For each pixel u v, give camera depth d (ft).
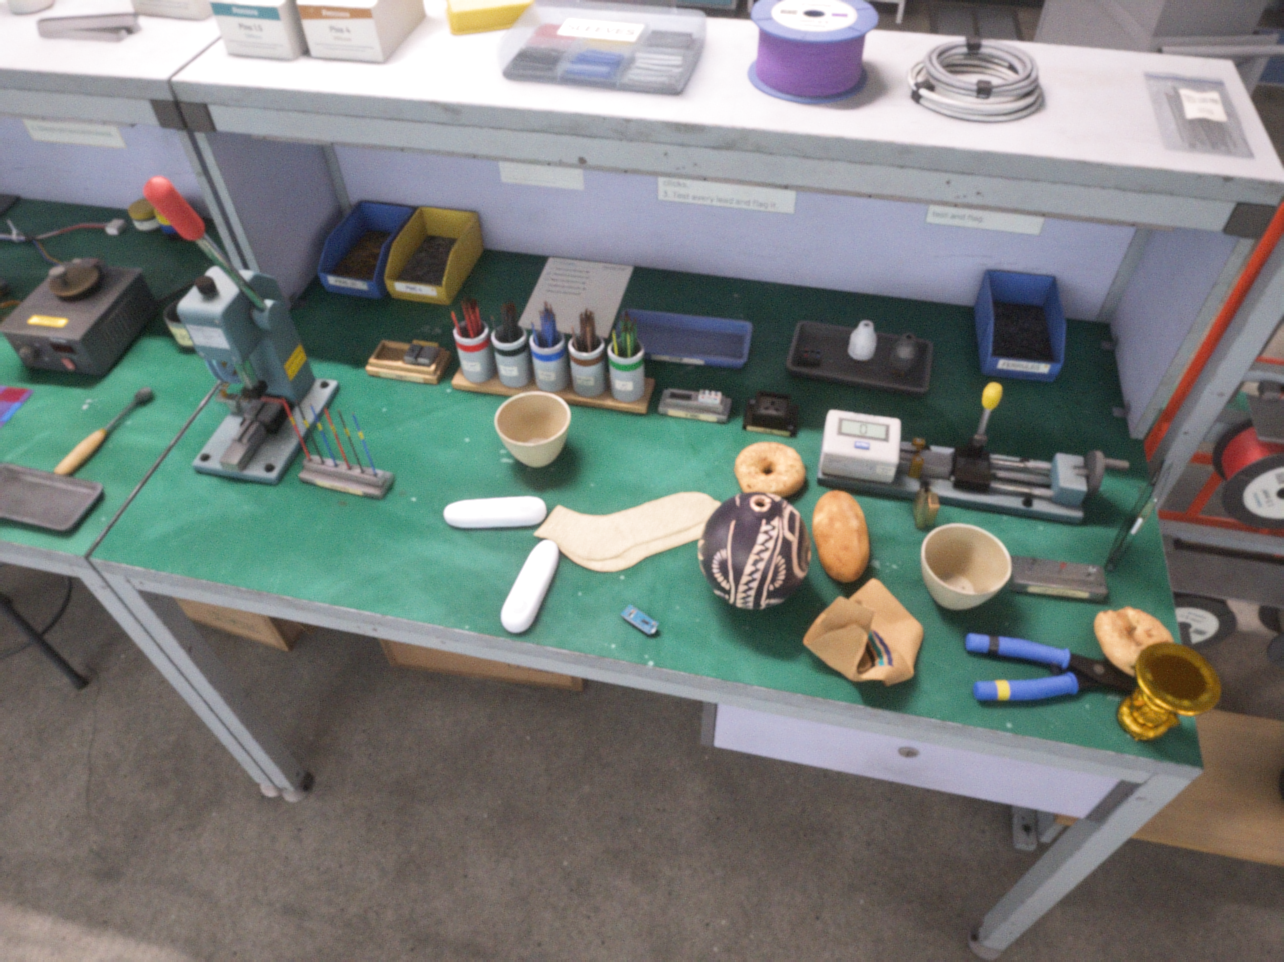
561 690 6.133
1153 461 4.190
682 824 5.514
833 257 4.699
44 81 3.921
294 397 4.215
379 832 5.516
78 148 5.264
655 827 5.505
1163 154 3.204
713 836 5.462
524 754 5.835
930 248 4.533
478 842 5.466
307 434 4.170
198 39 4.040
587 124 3.516
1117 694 3.242
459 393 4.363
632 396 4.223
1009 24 13.062
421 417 4.260
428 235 5.147
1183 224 3.280
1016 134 3.312
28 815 5.615
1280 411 3.626
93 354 4.383
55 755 5.881
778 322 4.667
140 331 4.737
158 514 3.898
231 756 5.860
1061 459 3.781
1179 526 4.457
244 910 5.224
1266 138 3.272
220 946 5.096
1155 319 3.987
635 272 4.977
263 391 4.062
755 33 3.934
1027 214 3.398
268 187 4.473
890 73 3.656
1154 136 3.290
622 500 3.897
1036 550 3.674
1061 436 4.093
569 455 4.078
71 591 6.158
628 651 3.406
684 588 3.589
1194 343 3.639
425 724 5.987
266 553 3.746
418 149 3.782
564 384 4.302
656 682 3.445
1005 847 5.375
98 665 6.326
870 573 3.617
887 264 4.658
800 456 4.045
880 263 4.663
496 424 3.892
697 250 4.855
